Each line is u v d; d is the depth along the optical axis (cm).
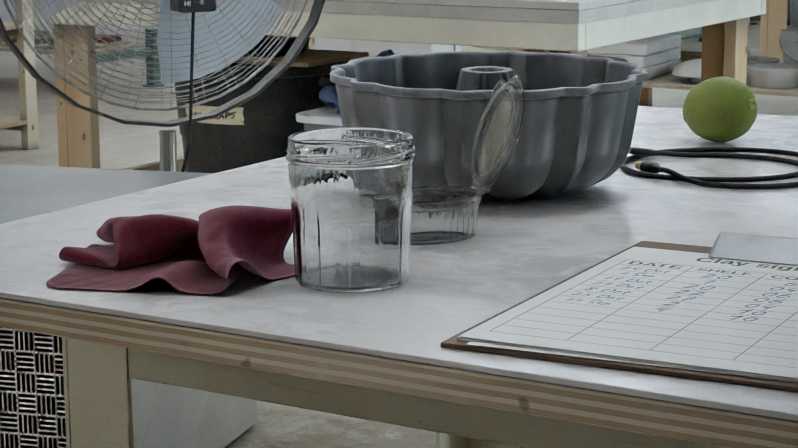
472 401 103.8
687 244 134.6
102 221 144.7
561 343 105.4
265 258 127.7
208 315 114.8
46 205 343.5
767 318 110.7
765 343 105.1
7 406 313.5
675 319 110.7
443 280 123.8
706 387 98.6
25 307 120.5
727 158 172.2
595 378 100.4
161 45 429.5
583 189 156.9
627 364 102.0
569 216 145.3
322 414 394.6
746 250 126.9
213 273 124.4
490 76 155.1
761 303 114.4
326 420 390.4
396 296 119.4
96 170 381.5
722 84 179.3
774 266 124.6
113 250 130.9
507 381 102.4
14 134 797.2
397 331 110.6
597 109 149.2
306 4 487.6
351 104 153.2
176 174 375.9
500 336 107.1
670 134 187.2
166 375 141.7
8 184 365.9
